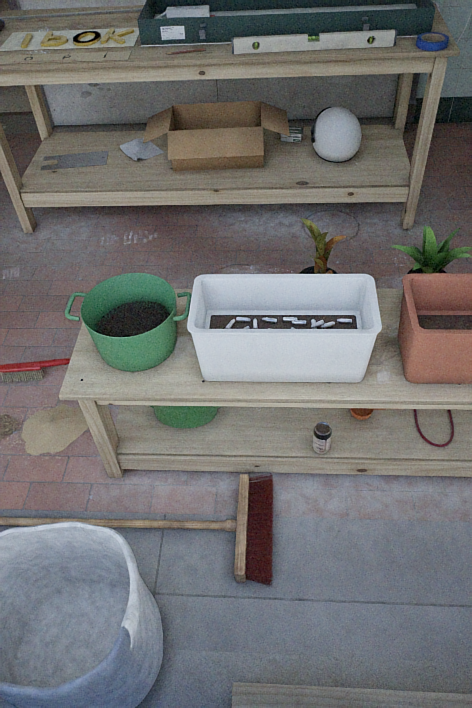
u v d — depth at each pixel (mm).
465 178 2922
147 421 1856
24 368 2123
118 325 1578
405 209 2600
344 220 2736
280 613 1553
